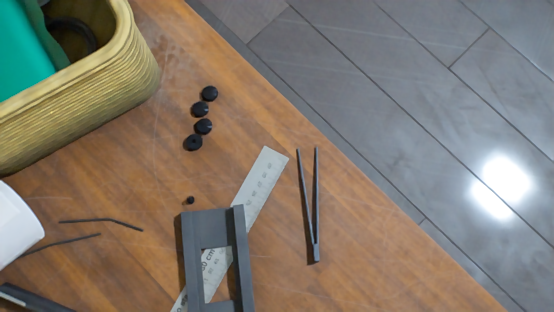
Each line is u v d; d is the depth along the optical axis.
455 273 0.554
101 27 0.605
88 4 0.611
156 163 0.582
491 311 0.546
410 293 0.551
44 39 0.567
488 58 1.391
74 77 0.476
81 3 0.611
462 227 1.308
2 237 0.569
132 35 0.492
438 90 1.376
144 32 0.612
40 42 0.570
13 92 0.556
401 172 1.337
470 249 1.298
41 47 0.568
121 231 0.569
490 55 1.392
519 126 1.355
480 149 1.345
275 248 0.562
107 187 0.578
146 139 0.587
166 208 0.572
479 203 1.319
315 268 0.558
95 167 0.582
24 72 0.557
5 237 0.569
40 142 0.548
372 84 1.383
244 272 0.544
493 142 1.348
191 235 0.557
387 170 1.339
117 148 0.586
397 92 1.377
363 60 1.396
